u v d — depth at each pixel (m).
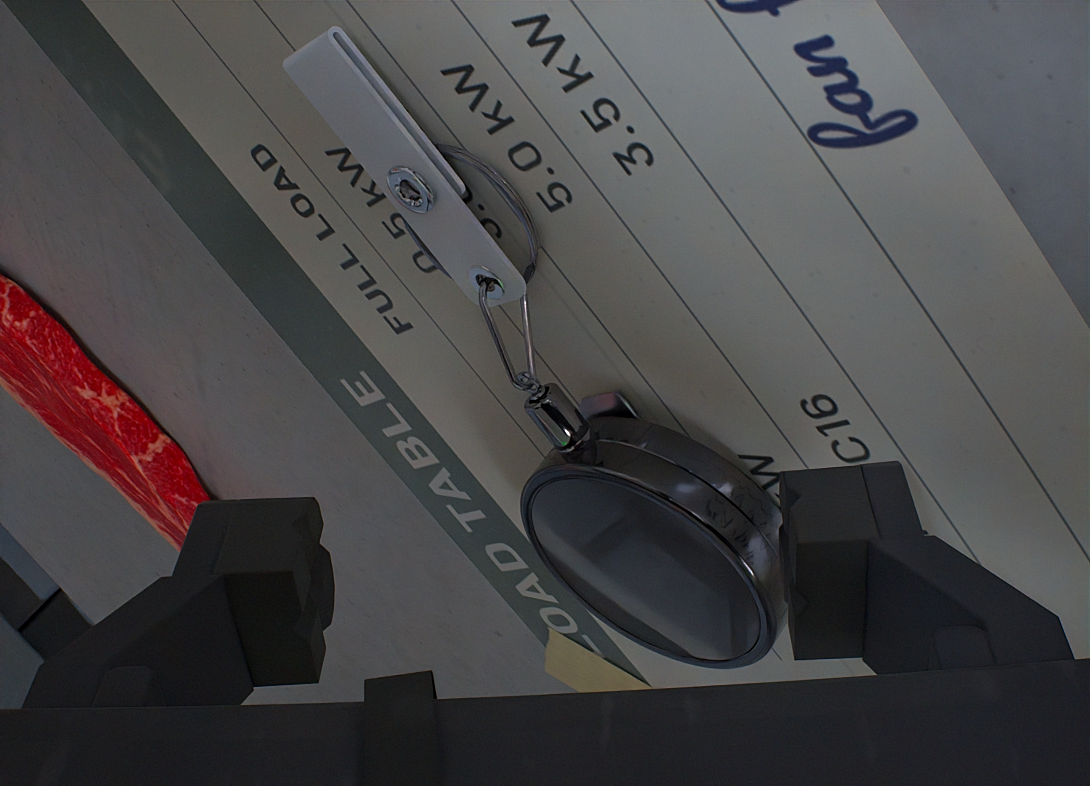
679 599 0.217
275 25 0.205
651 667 0.265
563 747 0.126
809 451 0.198
